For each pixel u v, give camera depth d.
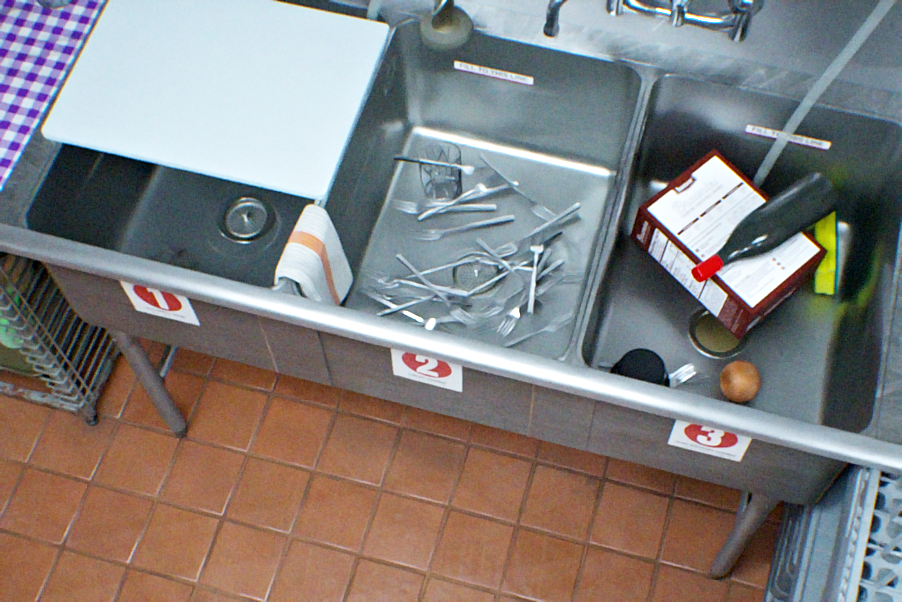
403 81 2.185
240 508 2.610
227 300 1.785
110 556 2.563
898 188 1.962
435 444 2.674
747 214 1.977
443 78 2.181
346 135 1.936
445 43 1.716
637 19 2.000
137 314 2.027
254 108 1.961
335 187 1.925
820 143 2.055
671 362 2.113
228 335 1.999
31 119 1.967
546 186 2.276
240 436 2.684
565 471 2.644
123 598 2.523
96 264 1.809
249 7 2.055
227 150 1.924
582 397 1.827
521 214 2.249
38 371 2.439
